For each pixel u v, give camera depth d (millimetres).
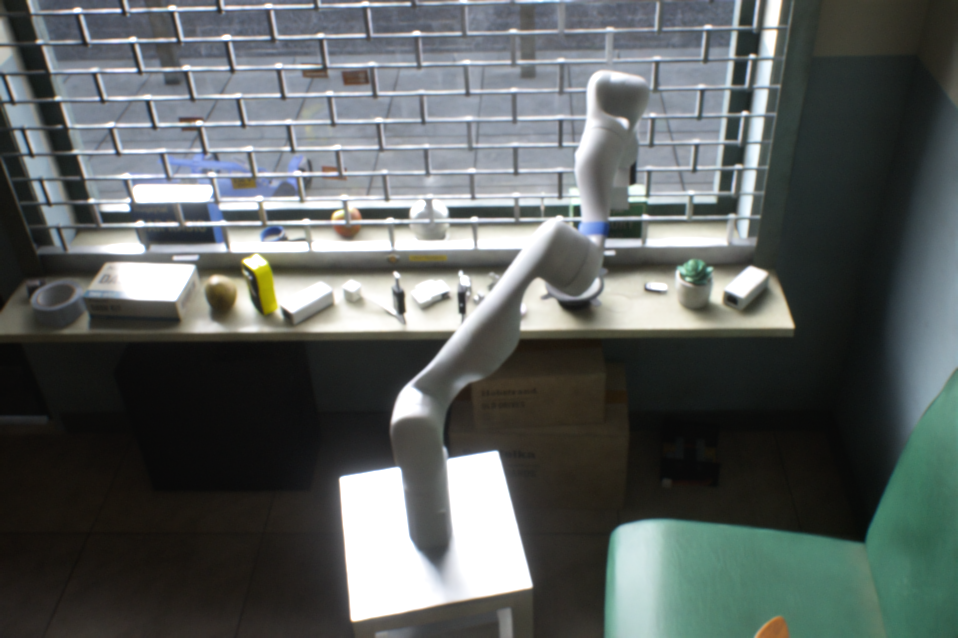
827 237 2279
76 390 2645
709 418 2620
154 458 2463
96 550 2403
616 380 2437
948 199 1855
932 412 1568
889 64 2021
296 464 2461
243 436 2406
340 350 2532
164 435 2413
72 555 2392
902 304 2093
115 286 2177
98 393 2649
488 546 1835
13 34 2179
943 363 1884
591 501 2430
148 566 2358
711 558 1720
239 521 2459
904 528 1592
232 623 2223
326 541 2399
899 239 2107
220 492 2538
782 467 2539
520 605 1785
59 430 2739
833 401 2586
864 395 2340
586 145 1539
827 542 1766
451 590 1760
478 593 1753
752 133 2211
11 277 2422
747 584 1683
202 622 2228
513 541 1842
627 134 1649
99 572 2349
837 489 2473
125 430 2715
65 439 2713
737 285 2141
